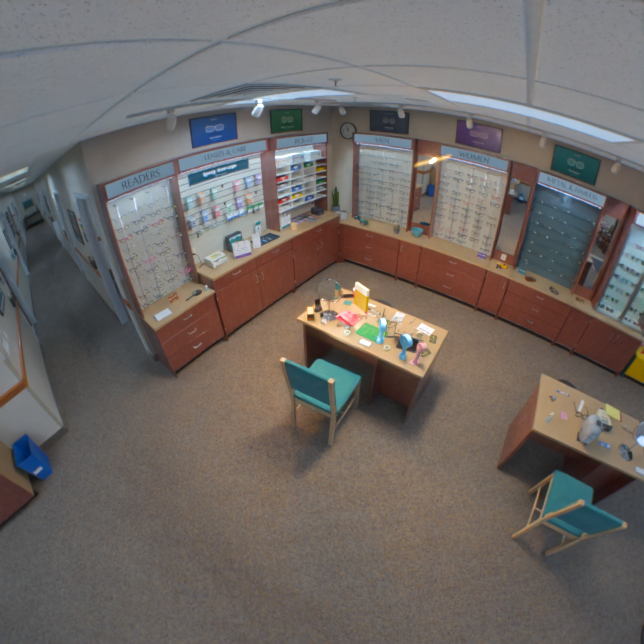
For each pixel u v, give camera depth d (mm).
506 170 2890
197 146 2656
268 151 3287
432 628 1245
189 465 2357
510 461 2256
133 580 1437
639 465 1264
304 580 1622
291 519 2026
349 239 4787
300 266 4283
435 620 1290
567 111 731
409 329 2631
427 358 2350
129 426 2618
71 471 2085
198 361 3387
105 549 1582
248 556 1757
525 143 2671
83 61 300
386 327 2484
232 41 454
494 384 3007
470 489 2113
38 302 4668
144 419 2707
